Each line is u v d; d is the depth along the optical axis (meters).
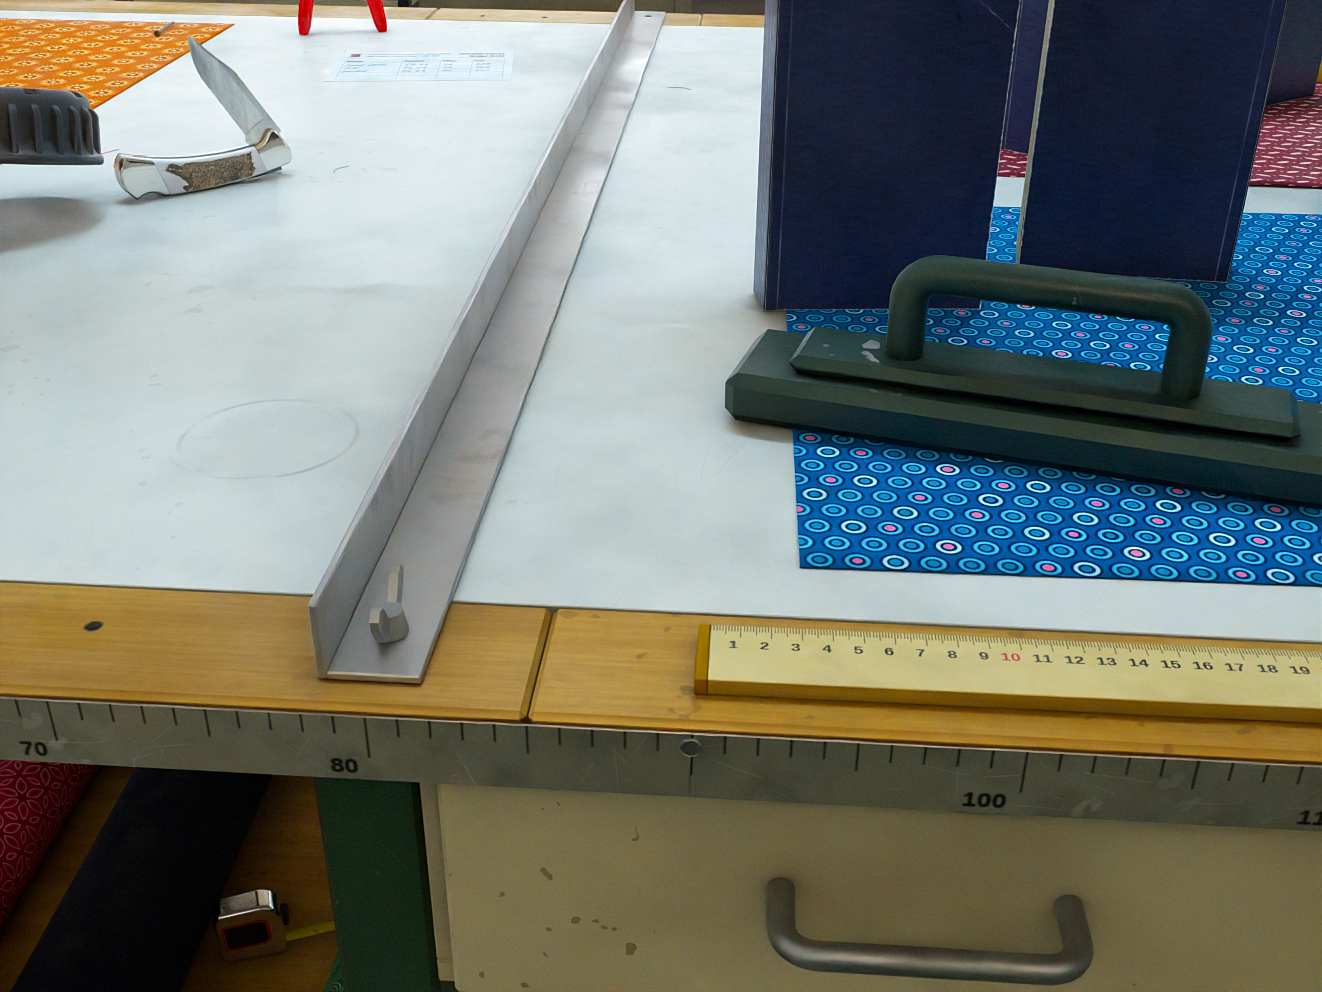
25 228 0.819
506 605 0.486
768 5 0.661
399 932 0.552
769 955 0.519
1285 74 1.081
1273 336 0.692
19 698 0.442
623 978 0.530
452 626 0.473
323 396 0.627
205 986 1.189
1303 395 0.633
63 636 0.466
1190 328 0.544
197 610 0.480
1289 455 0.537
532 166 0.935
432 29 1.313
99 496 0.547
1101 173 0.738
